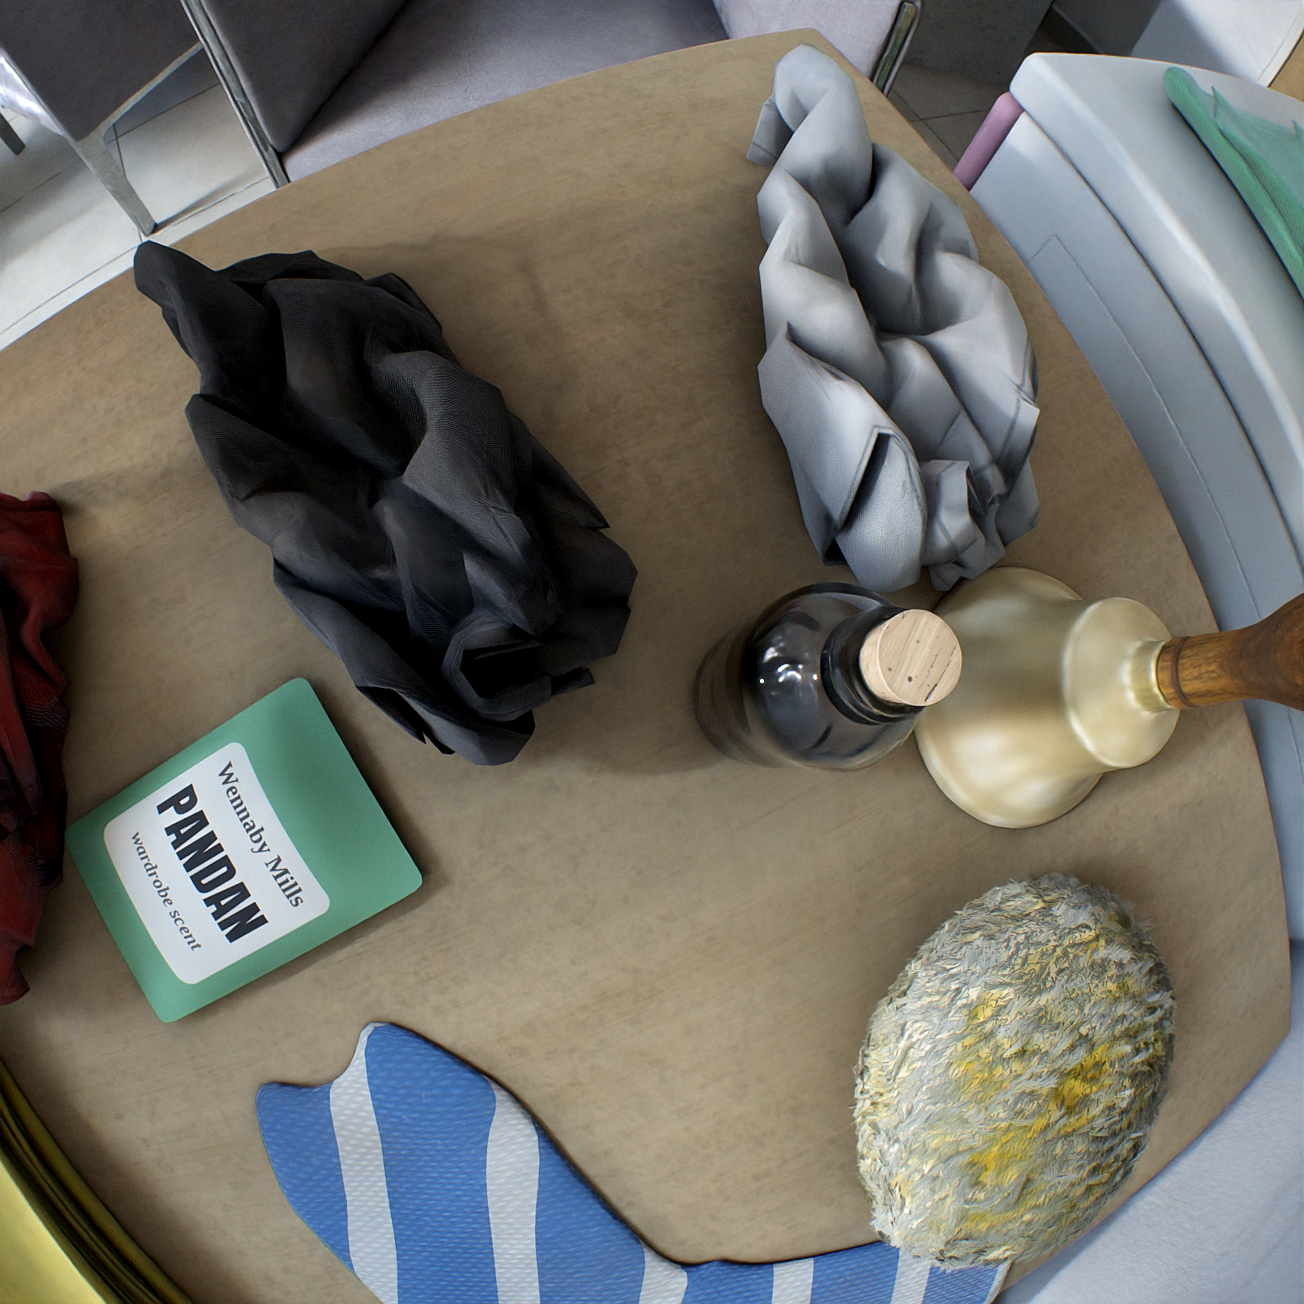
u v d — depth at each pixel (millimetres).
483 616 167
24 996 202
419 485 167
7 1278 164
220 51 564
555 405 220
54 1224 163
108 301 237
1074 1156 116
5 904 176
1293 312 171
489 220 231
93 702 215
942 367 171
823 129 171
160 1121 195
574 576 175
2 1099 185
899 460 149
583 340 222
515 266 228
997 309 157
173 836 190
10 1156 176
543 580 163
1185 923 183
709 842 199
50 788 209
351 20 644
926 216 181
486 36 684
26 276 1246
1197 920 183
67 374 233
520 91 691
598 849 201
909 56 1194
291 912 188
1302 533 179
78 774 212
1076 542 205
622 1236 180
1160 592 200
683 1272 176
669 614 209
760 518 211
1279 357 169
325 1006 198
